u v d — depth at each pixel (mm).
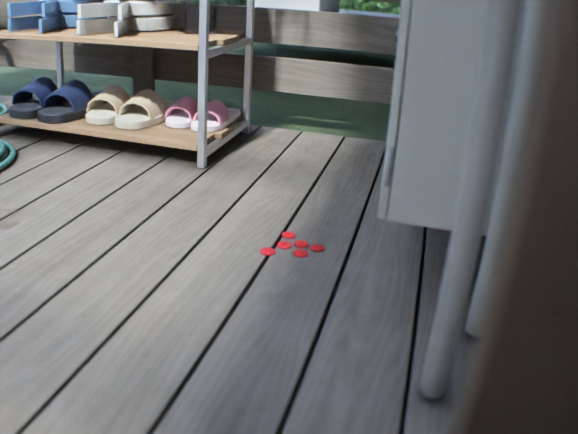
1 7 1756
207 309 746
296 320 731
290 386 607
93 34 1301
